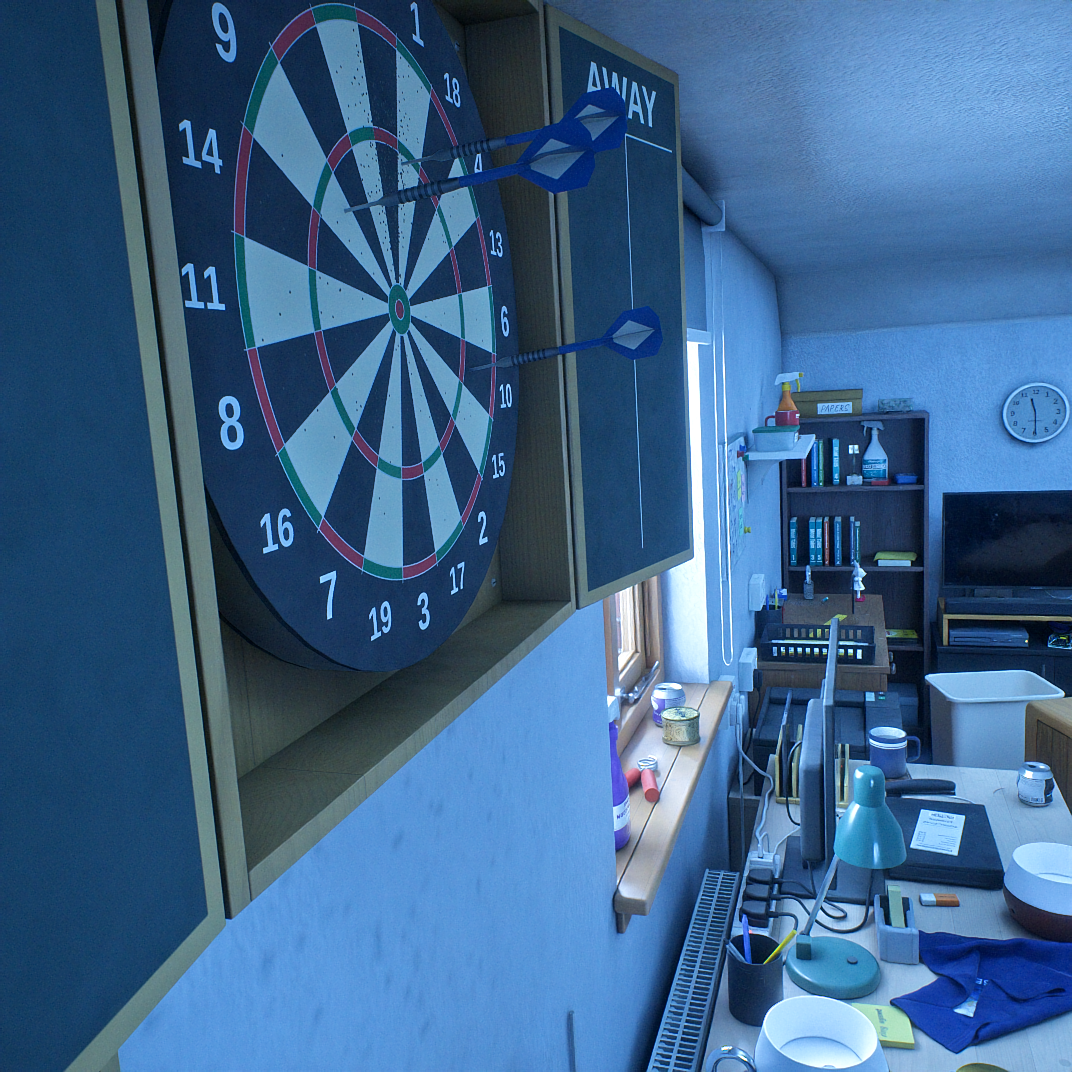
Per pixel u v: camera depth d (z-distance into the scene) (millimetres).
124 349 332
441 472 667
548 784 1056
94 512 314
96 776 311
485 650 723
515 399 813
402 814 718
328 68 528
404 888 721
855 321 4212
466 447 710
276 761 529
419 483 633
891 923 1595
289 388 489
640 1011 1487
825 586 4470
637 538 976
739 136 1569
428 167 650
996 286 3913
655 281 988
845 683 2858
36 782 284
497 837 906
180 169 412
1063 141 1768
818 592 4484
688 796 1625
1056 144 1790
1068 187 2278
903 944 1522
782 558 4359
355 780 497
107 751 317
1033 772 2019
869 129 1578
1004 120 1577
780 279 4045
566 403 858
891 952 1530
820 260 3543
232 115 446
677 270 1030
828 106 1421
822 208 2353
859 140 1652
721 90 1305
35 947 282
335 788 488
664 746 1838
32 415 287
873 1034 1220
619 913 1339
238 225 450
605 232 899
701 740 1857
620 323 676
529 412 850
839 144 1673
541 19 796
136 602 335
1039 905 1552
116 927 319
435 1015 772
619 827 1440
